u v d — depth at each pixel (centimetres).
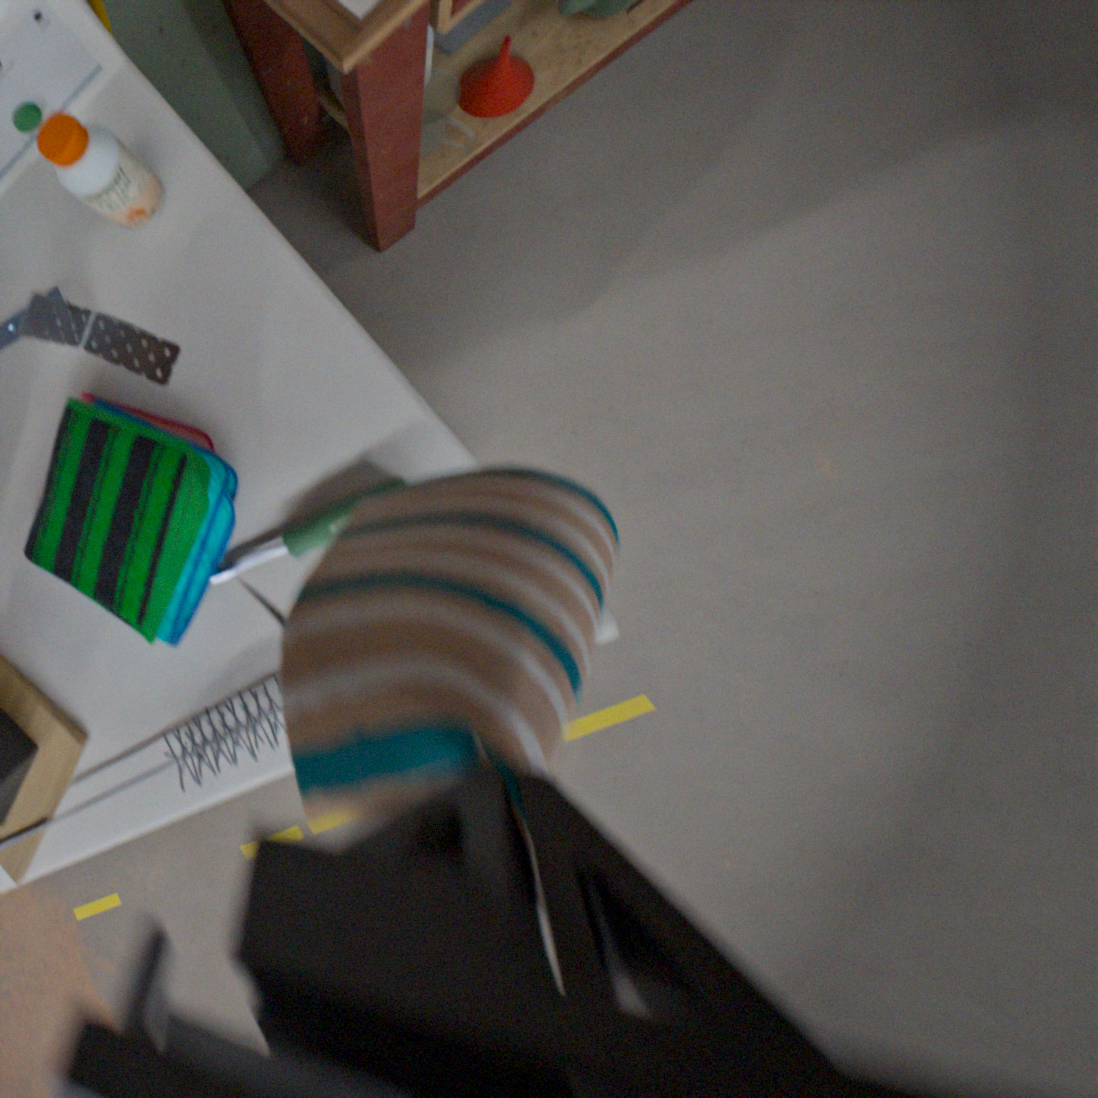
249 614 43.1
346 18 49.1
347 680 14.3
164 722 45.6
